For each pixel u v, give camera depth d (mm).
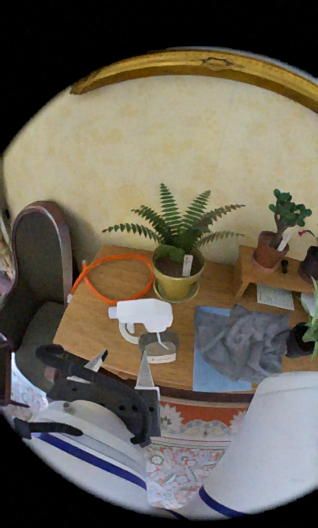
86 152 338
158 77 175
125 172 410
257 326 415
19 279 555
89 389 135
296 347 379
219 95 225
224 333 427
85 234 600
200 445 743
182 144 346
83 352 361
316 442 51
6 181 300
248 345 412
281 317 479
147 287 504
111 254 584
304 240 529
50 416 55
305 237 519
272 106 223
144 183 441
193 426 829
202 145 346
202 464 646
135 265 569
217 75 163
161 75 169
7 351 517
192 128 309
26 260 557
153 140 336
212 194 458
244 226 529
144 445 91
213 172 405
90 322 417
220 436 796
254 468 55
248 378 392
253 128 289
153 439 729
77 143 304
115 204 497
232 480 53
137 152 362
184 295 491
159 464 609
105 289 491
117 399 132
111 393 139
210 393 992
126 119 276
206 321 478
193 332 457
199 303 516
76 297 453
